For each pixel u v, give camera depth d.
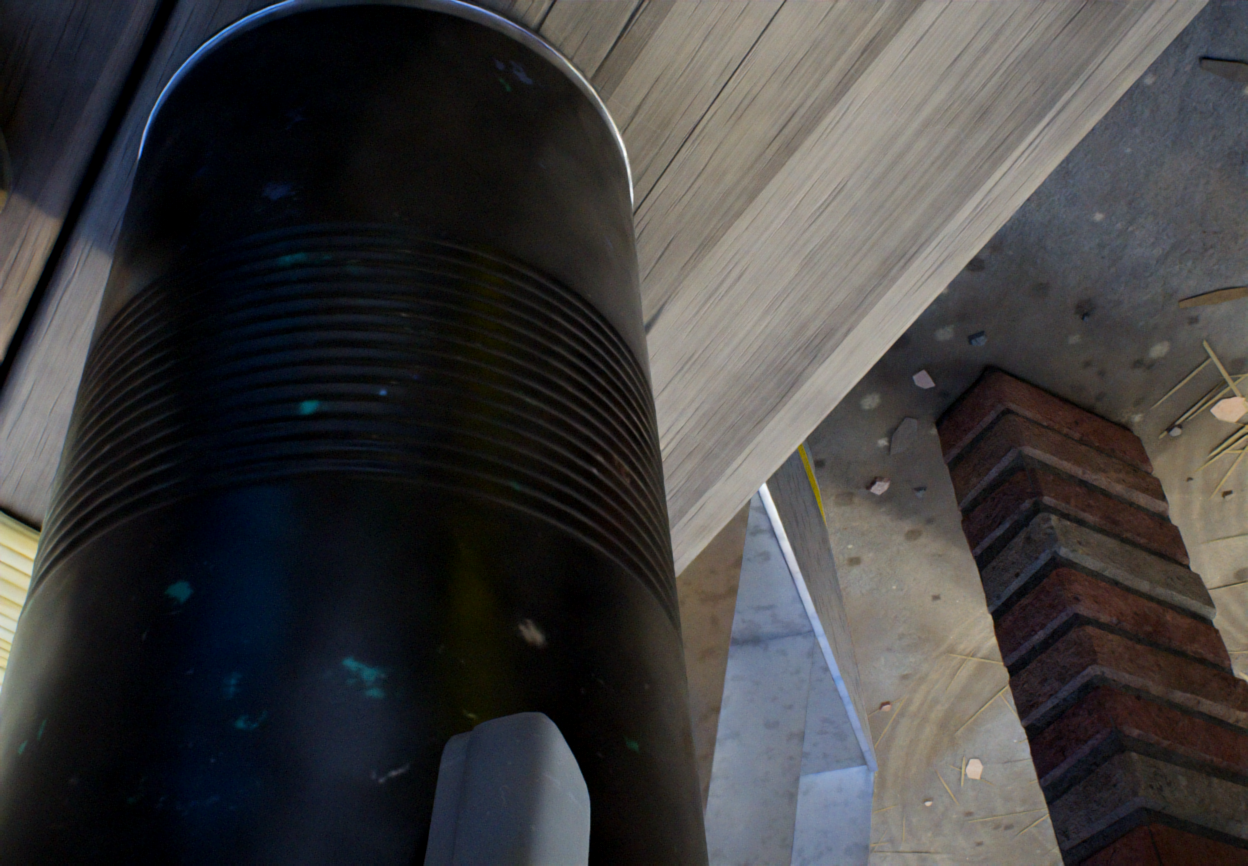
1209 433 1.843
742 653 1.385
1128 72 0.316
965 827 2.415
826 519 1.903
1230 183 1.592
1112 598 1.538
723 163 0.325
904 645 2.086
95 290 0.337
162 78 0.303
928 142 0.324
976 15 0.305
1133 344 1.737
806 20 0.303
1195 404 1.808
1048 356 1.741
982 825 2.415
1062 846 1.400
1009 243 1.627
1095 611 1.504
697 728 1.073
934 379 1.754
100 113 0.308
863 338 0.361
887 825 2.396
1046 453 1.661
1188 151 1.561
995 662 2.123
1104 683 1.438
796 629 1.375
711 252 0.341
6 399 0.358
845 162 0.327
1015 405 1.701
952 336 1.711
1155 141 1.550
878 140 0.323
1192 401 1.805
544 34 0.302
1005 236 1.621
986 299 1.678
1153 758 1.400
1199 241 1.642
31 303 0.369
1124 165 1.568
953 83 0.315
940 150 0.326
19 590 0.388
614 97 0.312
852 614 2.033
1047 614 1.519
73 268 0.333
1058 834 1.408
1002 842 2.454
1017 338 1.719
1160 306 1.701
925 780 2.316
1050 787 1.443
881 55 0.309
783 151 0.324
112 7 0.292
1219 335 1.736
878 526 1.918
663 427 0.376
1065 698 1.466
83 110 0.307
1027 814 2.401
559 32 0.301
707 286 0.347
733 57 0.308
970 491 1.691
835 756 1.517
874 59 0.310
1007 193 0.335
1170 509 1.932
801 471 1.606
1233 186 1.595
